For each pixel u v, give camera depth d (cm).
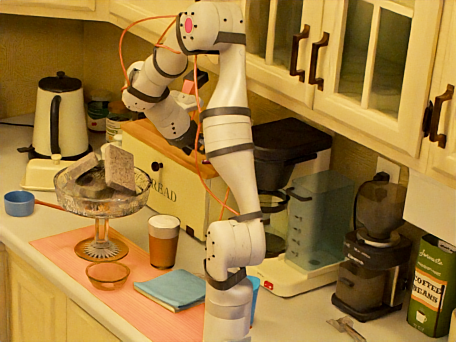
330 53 227.8
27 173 317.2
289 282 269.9
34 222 302.2
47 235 296.2
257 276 275.4
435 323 256.2
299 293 274.0
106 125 344.0
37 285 298.2
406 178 265.9
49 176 316.4
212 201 288.4
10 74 356.6
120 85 354.8
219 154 228.1
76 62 367.7
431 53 207.9
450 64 203.7
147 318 262.2
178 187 294.8
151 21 274.8
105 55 357.3
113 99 360.2
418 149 217.2
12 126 356.8
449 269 249.5
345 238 261.8
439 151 211.1
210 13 226.2
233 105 227.9
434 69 209.9
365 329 261.0
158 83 249.2
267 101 299.4
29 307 305.1
